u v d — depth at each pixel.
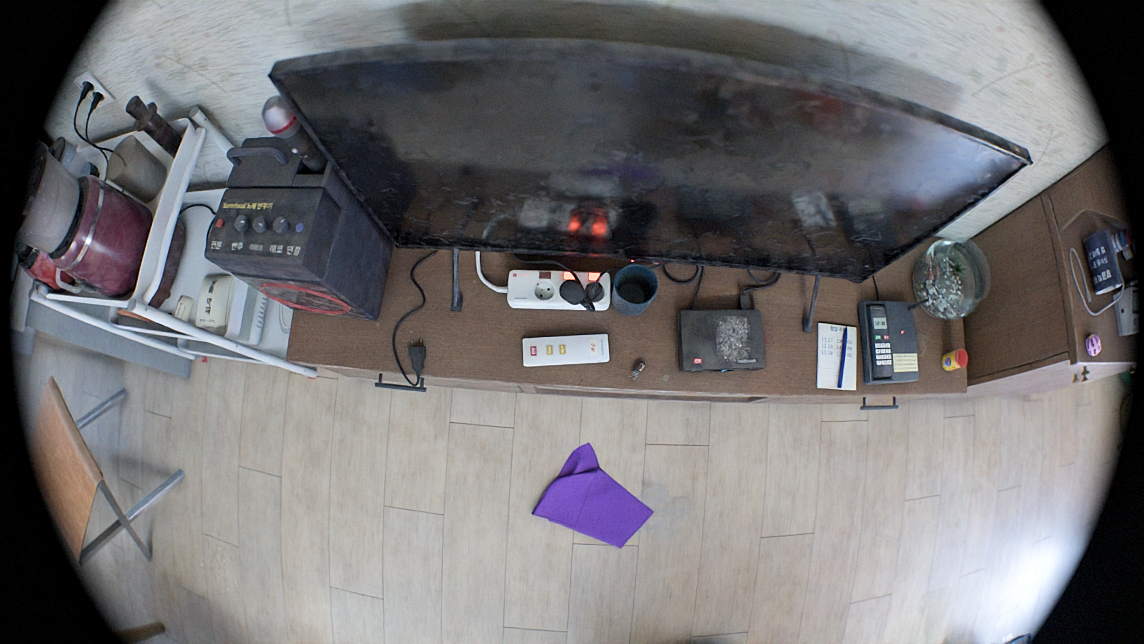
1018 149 0.449
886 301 1.011
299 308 0.970
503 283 1.040
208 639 1.168
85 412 1.353
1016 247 0.868
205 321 0.942
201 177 1.006
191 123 0.706
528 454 1.392
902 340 0.988
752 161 0.611
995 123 0.614
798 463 1.388
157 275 0.627
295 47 0.622
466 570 1.304
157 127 0.624
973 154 0.482
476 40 0.452
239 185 0.704
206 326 0.944
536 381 0.993
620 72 0.472
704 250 0.920
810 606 1.271
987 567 1.261
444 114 0.555
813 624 1.253
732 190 0.692
